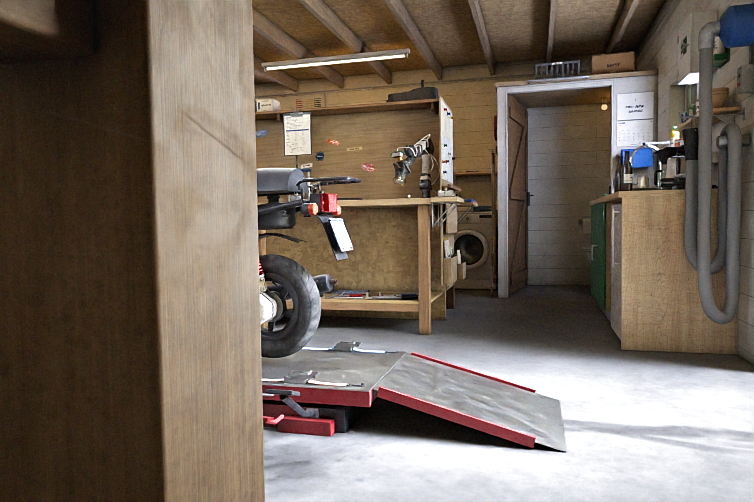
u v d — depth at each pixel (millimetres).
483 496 1546
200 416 196
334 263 4554
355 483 1635
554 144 6433
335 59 5719
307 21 5134
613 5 4872
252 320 232
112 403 179
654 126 5114
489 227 6135
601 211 4155
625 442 1905
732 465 1717
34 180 183
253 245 233
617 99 5173
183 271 187
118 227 175
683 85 4589
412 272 4389
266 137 4655
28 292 185
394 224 4407
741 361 2953
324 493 1578
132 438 178
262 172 2262
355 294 4143
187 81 189
